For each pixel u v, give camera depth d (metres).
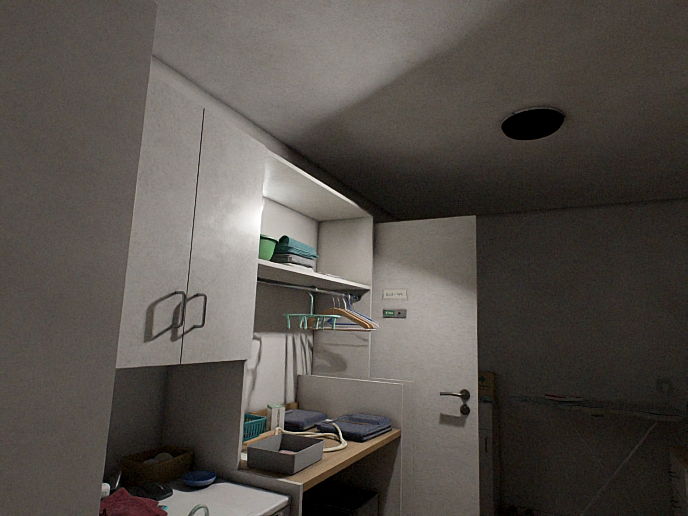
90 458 0.827
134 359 1.139
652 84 1.783
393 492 2.166
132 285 1.143
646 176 2.795
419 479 2.341
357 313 2.460
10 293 0.720
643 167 2.650
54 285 0.782
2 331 0.707
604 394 3.230
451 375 2.351
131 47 0.943
